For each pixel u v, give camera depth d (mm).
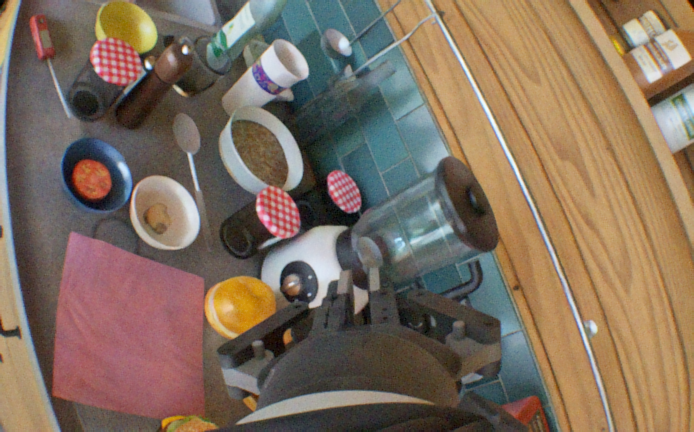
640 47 609
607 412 703
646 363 714
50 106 644
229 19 1109
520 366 841
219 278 779
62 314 547
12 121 578
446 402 146
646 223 720
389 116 985
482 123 887
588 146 776
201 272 756
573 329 796
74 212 621
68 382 510
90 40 751
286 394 144
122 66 639
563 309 808
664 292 700
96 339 569
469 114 901
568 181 799
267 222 748
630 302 737
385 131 992
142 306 647
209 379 682
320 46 1081
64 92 674
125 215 688
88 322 572
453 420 98
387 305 232
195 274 746
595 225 773
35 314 517
